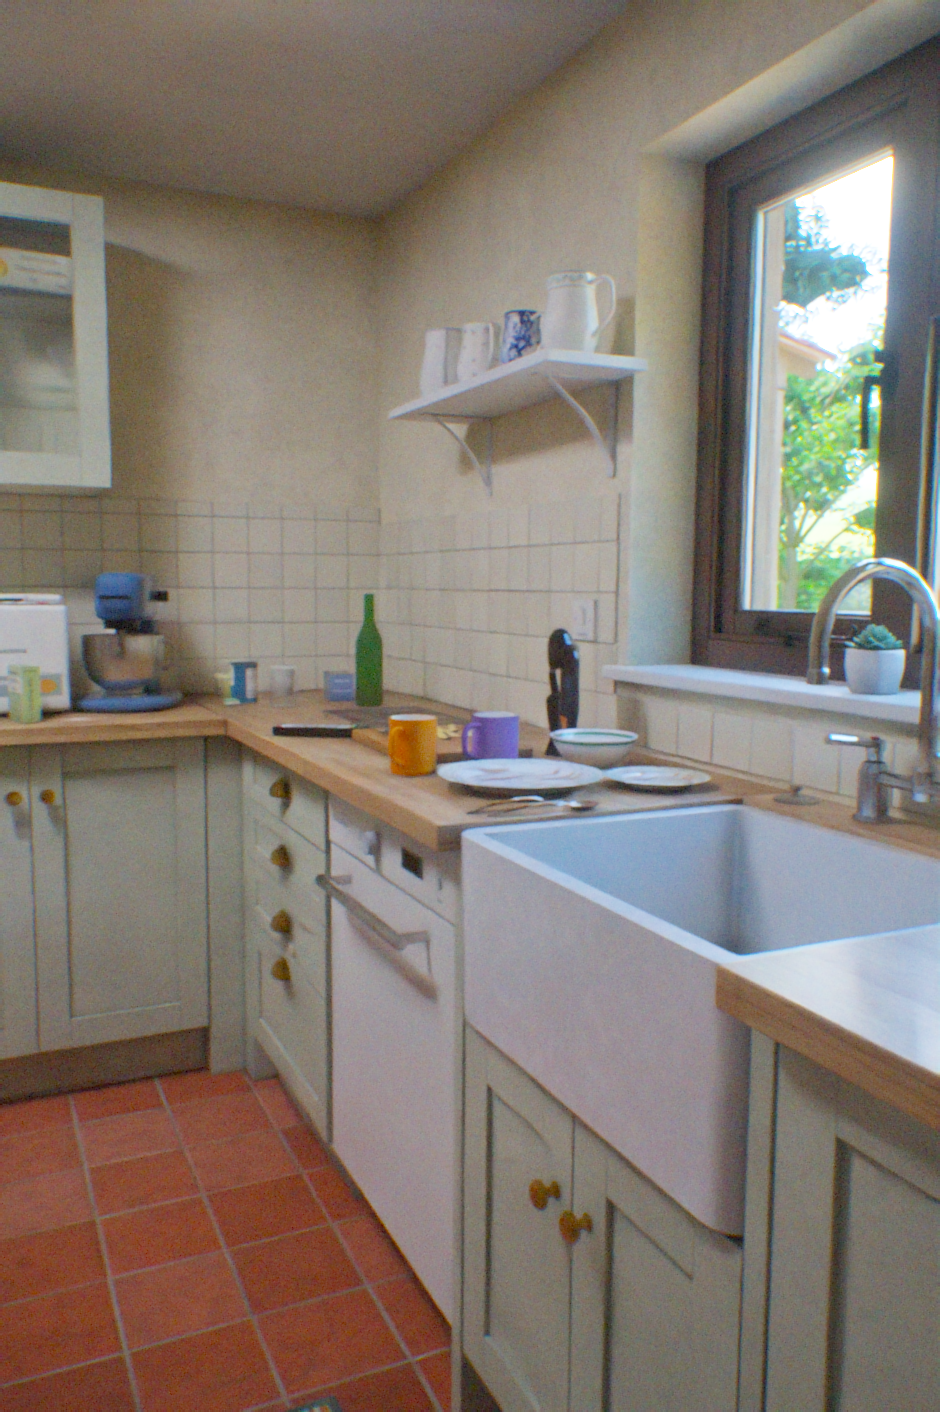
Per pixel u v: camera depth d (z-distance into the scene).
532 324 2.258
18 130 2.699
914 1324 0.828
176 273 3.096
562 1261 1.310
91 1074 2.711
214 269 3.138
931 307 1.666
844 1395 0.899
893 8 1.567
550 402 2.427
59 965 2.590
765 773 1.813
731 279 2.116
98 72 2.389
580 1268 1.271
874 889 1.426
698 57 1.912
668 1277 1.122
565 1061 1.249
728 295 2.118
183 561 3.176
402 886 1.754
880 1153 0.841
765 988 0.894
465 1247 1.572
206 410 3.168
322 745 2.219
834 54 1.702
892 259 1.757
